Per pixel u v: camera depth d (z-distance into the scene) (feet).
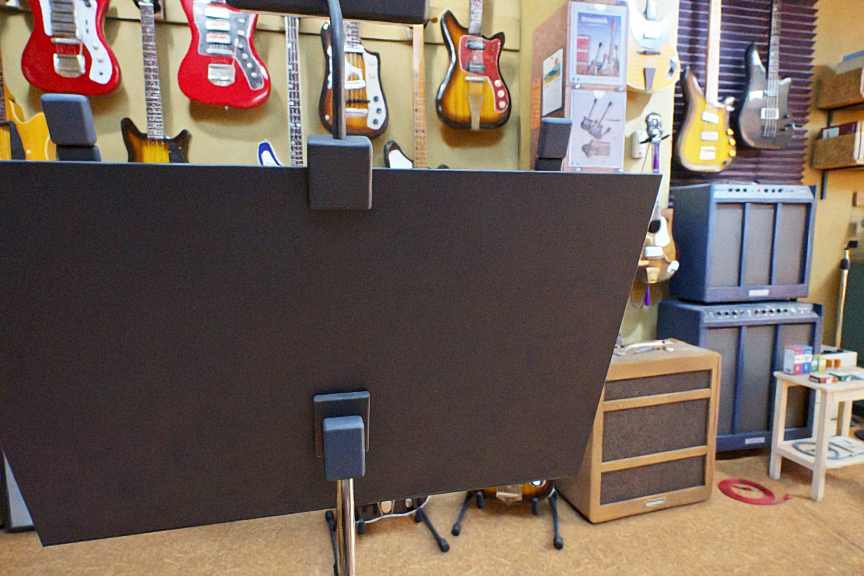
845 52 8.959
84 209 0.980
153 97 6.076
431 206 1.136
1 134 5.708
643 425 6.105
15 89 6.177
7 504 5.862
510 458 1.577
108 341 1.113
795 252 7.572
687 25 8.065
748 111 8.073
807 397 7.588
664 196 7.791
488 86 7.067
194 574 5.235
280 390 1.272
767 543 5.684
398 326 1.263
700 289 7.274
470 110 7.022
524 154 7.526
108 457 1.250
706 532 5.894
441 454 1.502
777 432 7.039
